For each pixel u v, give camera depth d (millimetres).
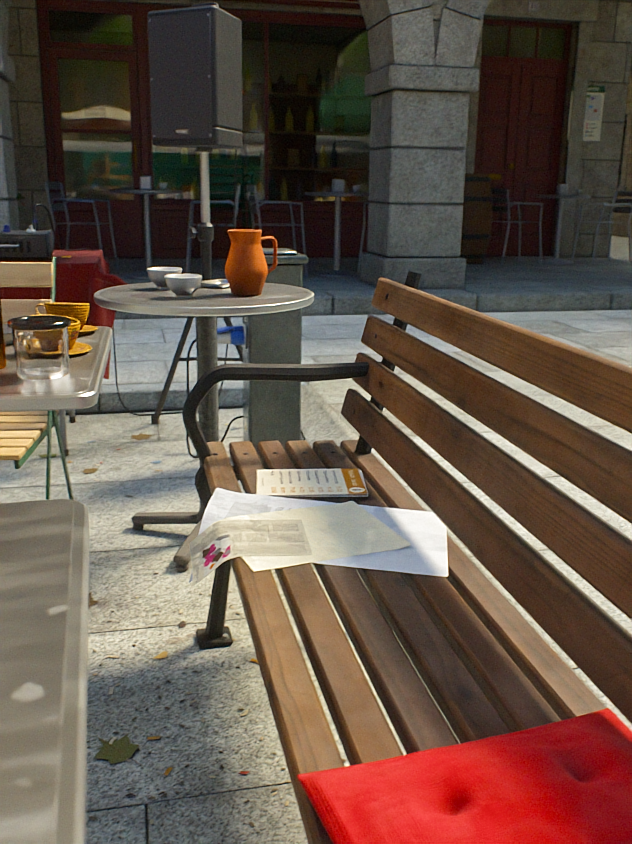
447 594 1214
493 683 999
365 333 1879
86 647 543
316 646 1057
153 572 2250
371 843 699
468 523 1229
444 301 1495
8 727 447
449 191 6539
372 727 900
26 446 1849
